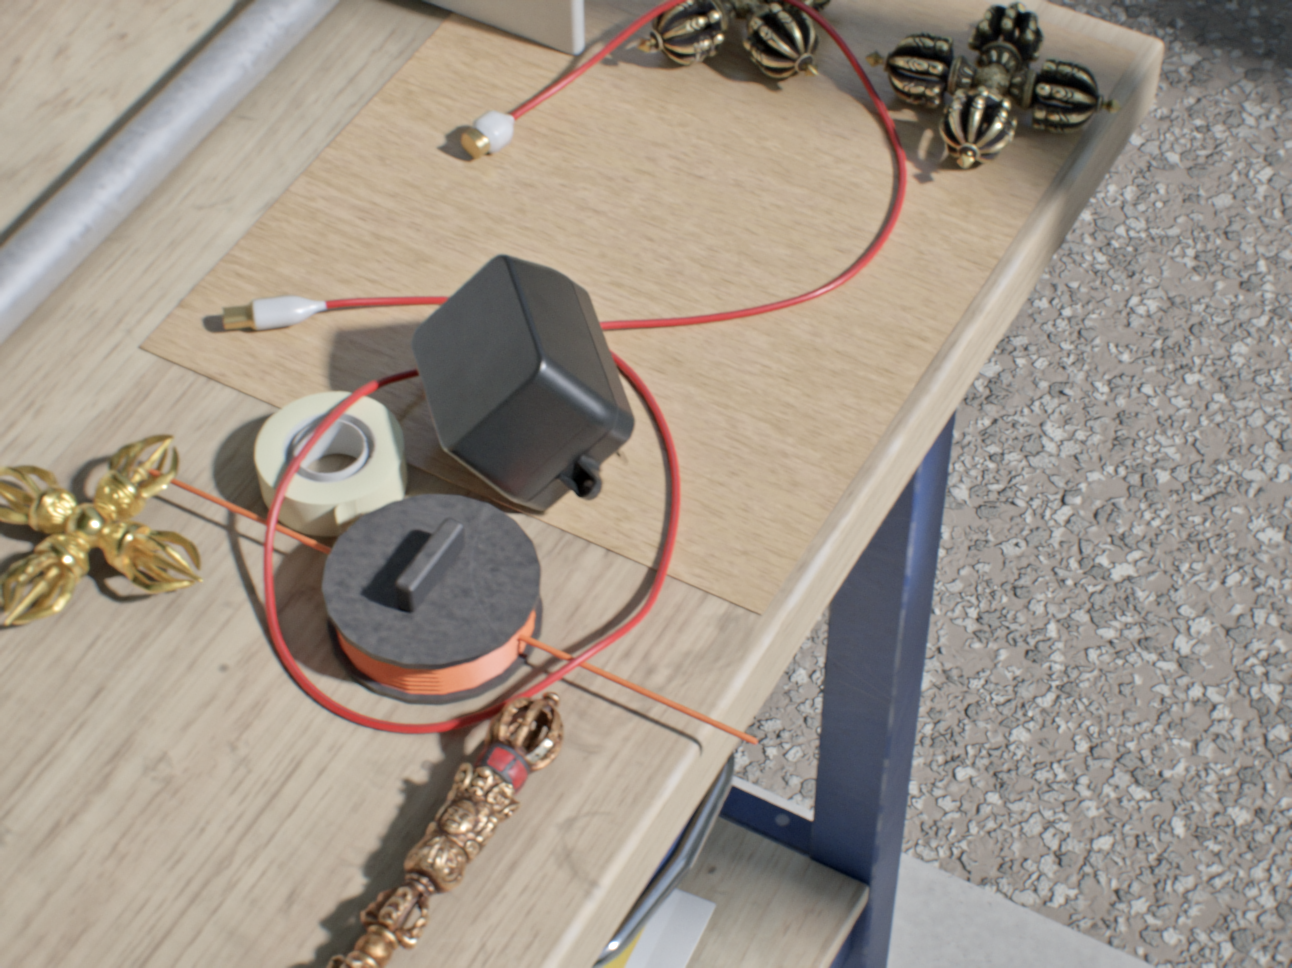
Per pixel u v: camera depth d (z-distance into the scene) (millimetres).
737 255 1092
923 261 1090
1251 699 2002
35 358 1056
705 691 949
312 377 1048
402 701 946
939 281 1082
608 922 914
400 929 869
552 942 882
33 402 1040
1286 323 2258
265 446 999
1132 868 1905
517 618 940
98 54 1176
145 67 1170
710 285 1081
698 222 1105
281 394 1042
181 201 1115
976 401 2200
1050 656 2029
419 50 1176
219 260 1092
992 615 2054
